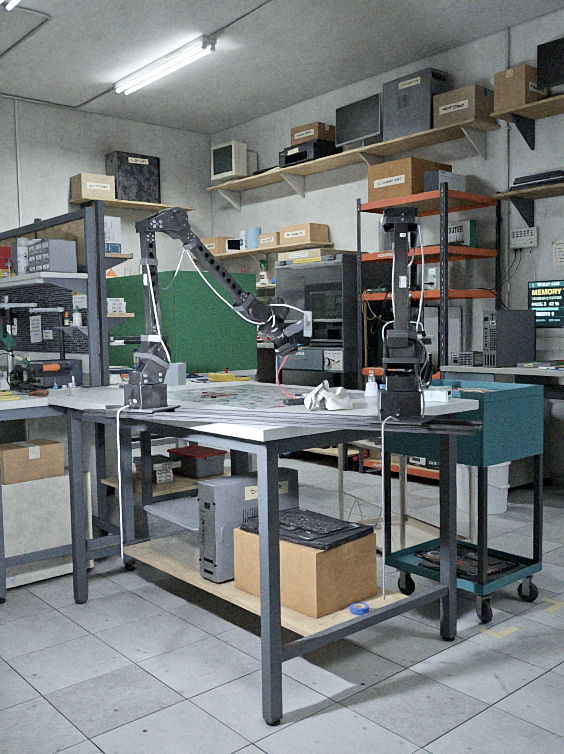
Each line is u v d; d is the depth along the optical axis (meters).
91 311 3.370
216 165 6.743
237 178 6.737
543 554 3.321
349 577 2.279
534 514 2.757
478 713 1.993
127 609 2.762
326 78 5.730
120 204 6.581
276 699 1.942
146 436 3.238
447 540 2.410
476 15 4.593
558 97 4.248
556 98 4.257
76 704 2.074
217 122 6.925
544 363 4.312
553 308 4.473
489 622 2.586
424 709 2.015
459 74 5.099
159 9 4.425
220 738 1.891
